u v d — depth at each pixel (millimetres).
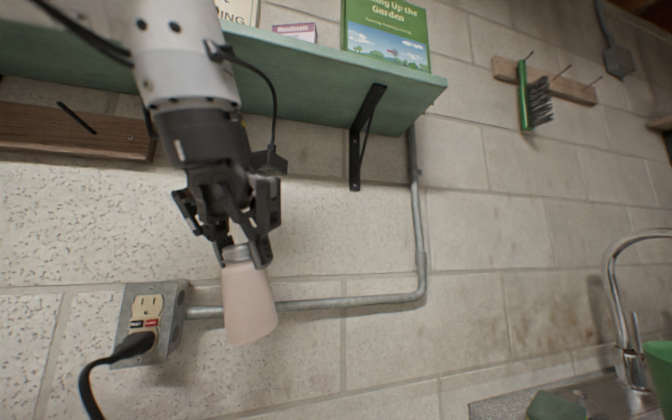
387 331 415
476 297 487
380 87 340
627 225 710
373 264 432
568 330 549
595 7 945
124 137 333
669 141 883
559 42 801
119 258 321
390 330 417
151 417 299
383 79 328
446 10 648
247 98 369
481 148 582
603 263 523
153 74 166
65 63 299
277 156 288
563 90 711
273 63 300
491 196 559
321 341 379
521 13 763
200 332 332
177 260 341
